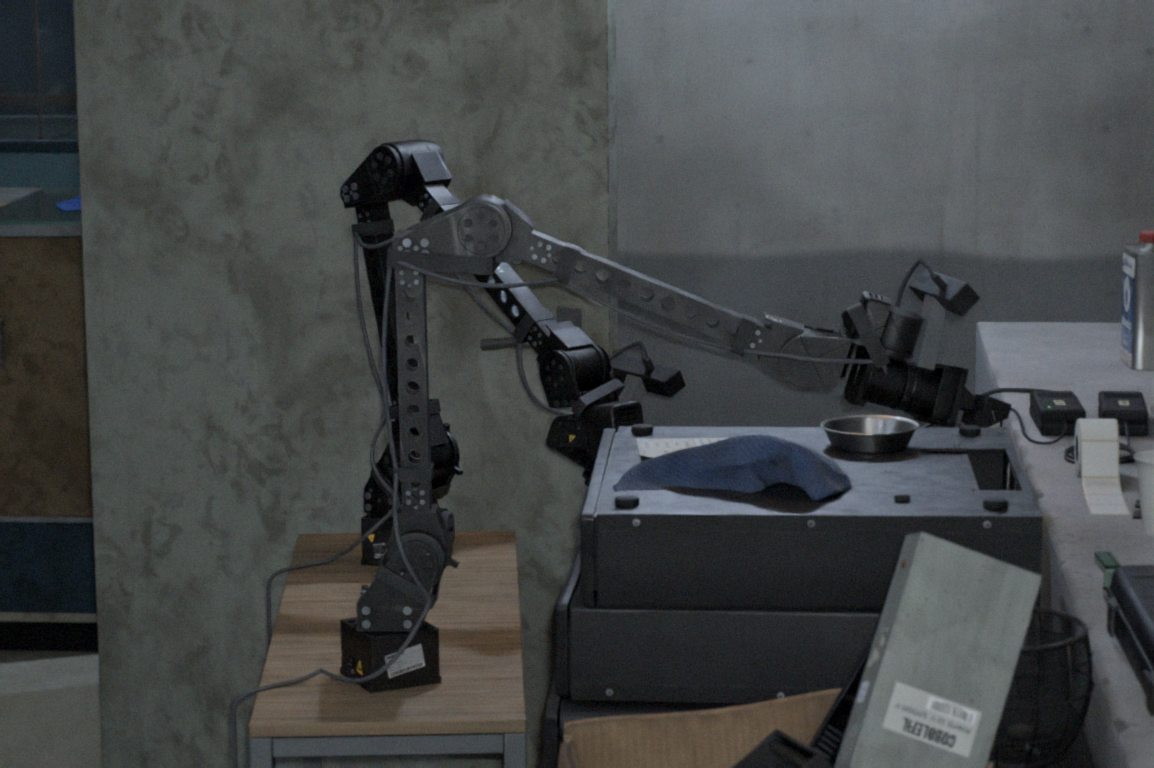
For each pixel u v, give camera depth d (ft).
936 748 7.078
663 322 14.544
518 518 13.930
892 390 10.900
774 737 7.309
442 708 10.868
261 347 14.283
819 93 14.280
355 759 14.486
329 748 10.721
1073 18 14.120
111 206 14.457
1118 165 14.230
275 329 14.237
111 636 14.889
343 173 13.958
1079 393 12.531
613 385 12.132
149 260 14.430
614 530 8.796
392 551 11.063
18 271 20.198
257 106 14.066
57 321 20.241
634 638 8.922
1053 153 14.244
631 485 9.139
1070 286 14.355
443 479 13.030
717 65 14.294
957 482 9.255
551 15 13.430
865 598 8.788
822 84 14.271
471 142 13.686
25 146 26.192
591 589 8.837
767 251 14.440
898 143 14.294
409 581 11.039
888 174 14.325
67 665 16.600
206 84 14.147
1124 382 12.777
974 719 7.107
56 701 16.192
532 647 14.020
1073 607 9.089
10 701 16.097
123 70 14.302
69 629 20.801
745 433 9.971
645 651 8.926
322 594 12.544
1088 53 14.145
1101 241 14.303
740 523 8.768
